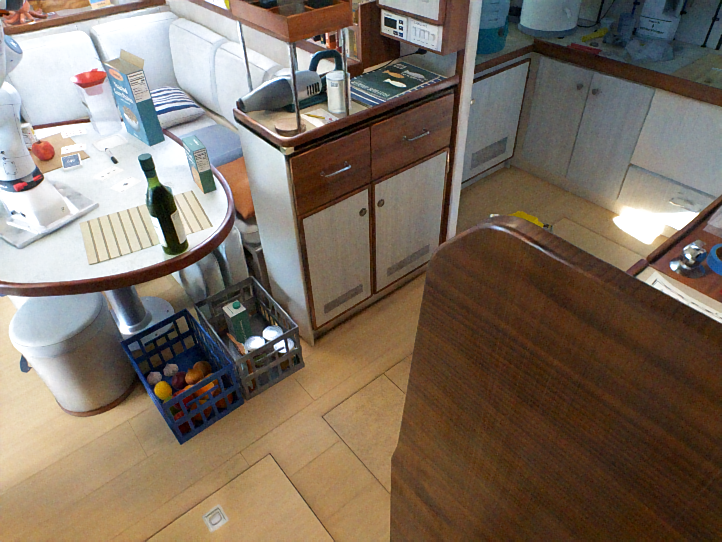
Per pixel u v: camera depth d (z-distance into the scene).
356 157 1.702
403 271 2.237
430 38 1.707
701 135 2.256
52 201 1.555
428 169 1.986
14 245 1.520
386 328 2.180
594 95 2.539
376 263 2.077
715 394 0.280
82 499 1.660
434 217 2.181
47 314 1.712
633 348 0.309
